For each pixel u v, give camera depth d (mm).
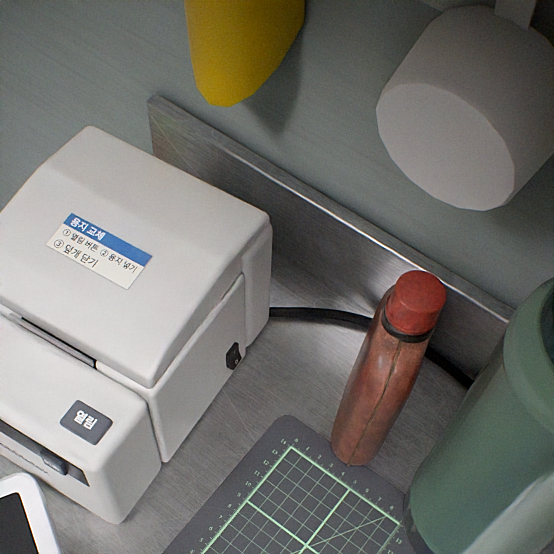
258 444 587
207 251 499
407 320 466
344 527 561
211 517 563
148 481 561
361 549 554
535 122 387
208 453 587
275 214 624
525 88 381
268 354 623
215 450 588
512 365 367
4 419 489
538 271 513
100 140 544
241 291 537
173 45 582
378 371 483
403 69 403
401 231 569
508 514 434
